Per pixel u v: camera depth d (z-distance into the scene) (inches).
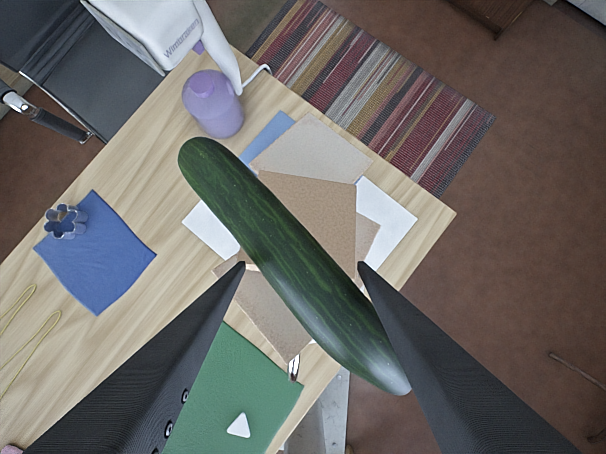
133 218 20.08
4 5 28.58
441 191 50.55
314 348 18.92
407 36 53.96
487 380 2.40
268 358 18.86
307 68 53.46
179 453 18.39
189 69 21.16
